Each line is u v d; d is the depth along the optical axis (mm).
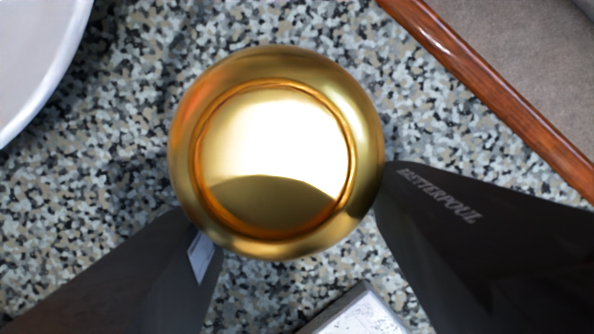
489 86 181
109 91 187
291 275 202
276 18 181
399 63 184
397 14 177
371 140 86
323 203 84
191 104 84
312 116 81
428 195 81
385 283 202
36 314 69
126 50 184
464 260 55
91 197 196
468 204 73
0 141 148
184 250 87
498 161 191
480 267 53
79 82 187
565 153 186
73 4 140
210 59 184
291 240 83
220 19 181
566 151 186
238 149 83
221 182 84
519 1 1168
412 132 189
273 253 89
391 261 200
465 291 50
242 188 84
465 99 186
